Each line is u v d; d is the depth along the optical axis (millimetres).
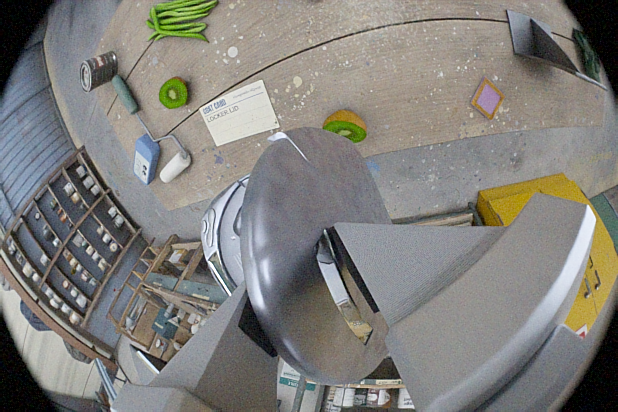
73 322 1124
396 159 1208
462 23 128
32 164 934
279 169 65
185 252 2306
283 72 233
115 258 2397
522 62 117
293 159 73
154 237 2879
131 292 2557
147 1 142
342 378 52
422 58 181
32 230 874
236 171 361
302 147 80
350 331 62
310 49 208
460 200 1272
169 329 1755
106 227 2370
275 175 63
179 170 350
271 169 63
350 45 194
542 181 851
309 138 88
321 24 182
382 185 1360
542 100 131
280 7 171
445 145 1053
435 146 1078
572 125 111
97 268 2034
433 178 1223
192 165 373
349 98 241
